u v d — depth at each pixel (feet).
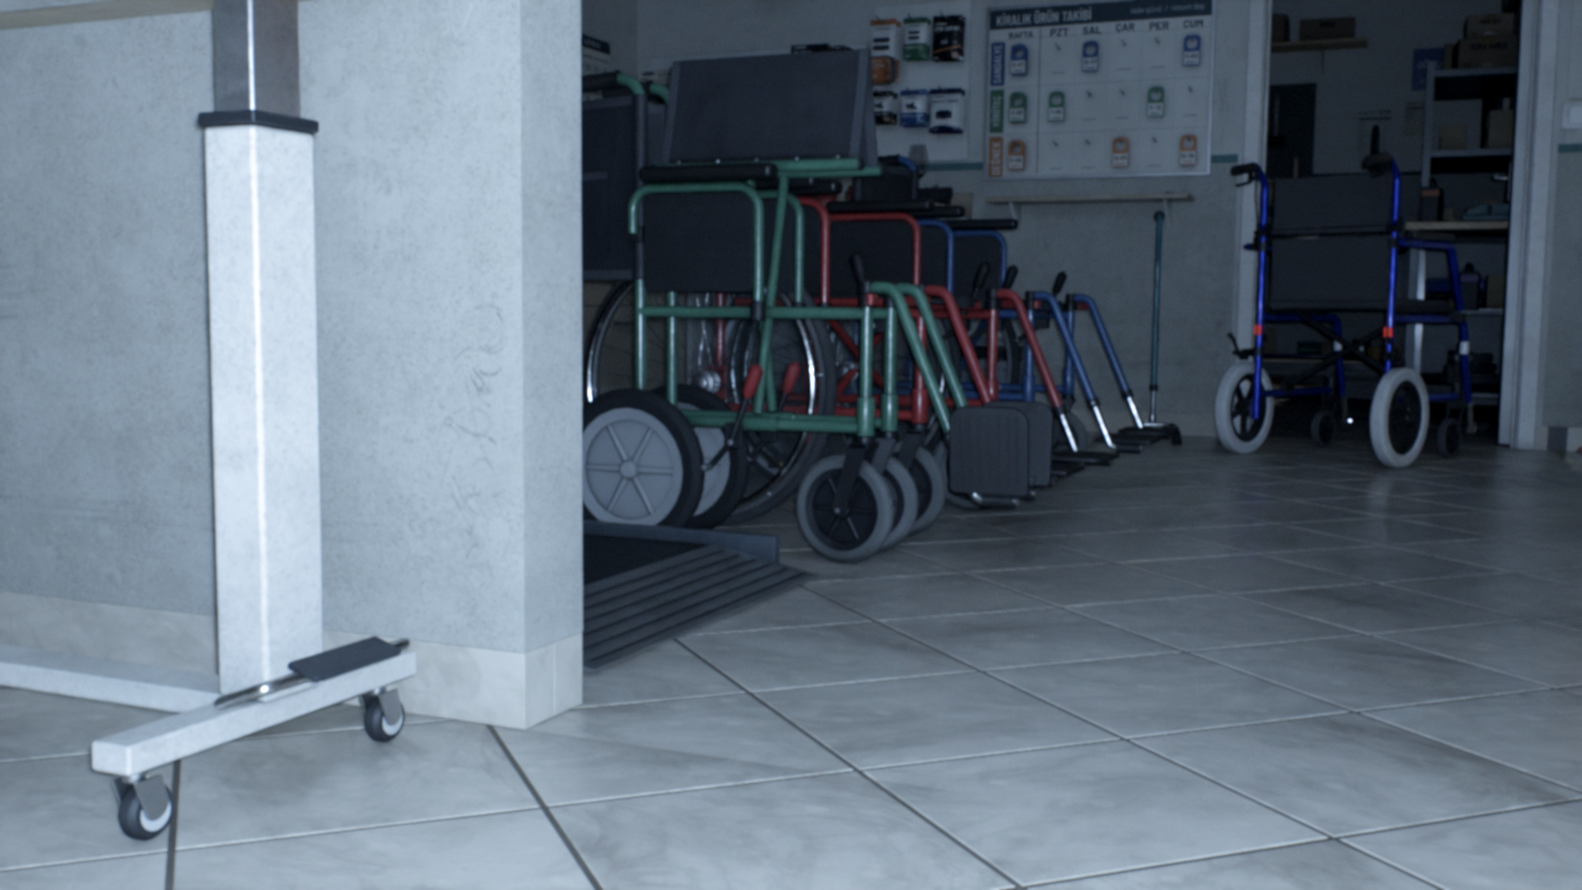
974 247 13.588
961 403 8.755
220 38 4.296
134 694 4.659
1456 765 4.927
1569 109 16.220
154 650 5.911
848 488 8.599
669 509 8.973
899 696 5.737
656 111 9.420
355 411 5.409
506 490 5.172
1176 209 18.008
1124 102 18.093
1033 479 8.670
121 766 3.975
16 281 6.050
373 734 4.997
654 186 8.877
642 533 8.612
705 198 8.775
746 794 4.559
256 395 4.320
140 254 5.766
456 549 5.278
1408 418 14.444
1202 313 17.986
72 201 5.888
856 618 7.188
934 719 5.419
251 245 4.280
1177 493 12.327
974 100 18.900
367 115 5.279
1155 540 9.757
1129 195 17.635
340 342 5.410
